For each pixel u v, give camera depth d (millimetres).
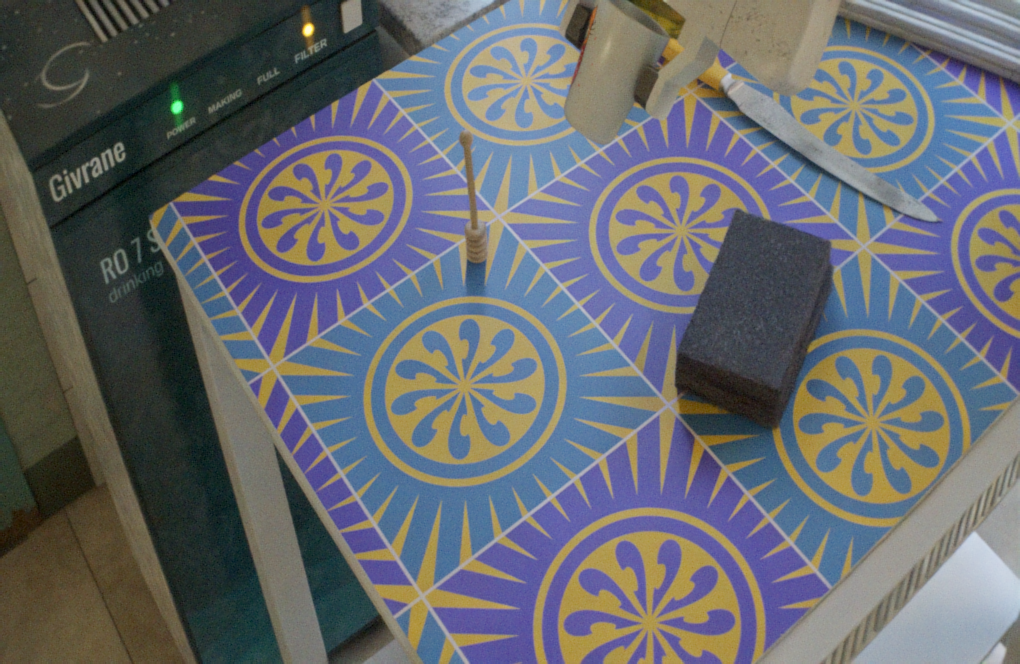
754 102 1214
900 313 1043
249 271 1131
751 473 955
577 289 1087
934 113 1200
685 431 985
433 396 1026
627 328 1056
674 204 1143
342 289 1108
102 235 1285
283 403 1033
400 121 1244
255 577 1681
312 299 1104
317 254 1138
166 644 1957
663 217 1134
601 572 913
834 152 1166
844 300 1057
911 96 1218
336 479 982
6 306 1882
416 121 1242
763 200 1139
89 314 1318
